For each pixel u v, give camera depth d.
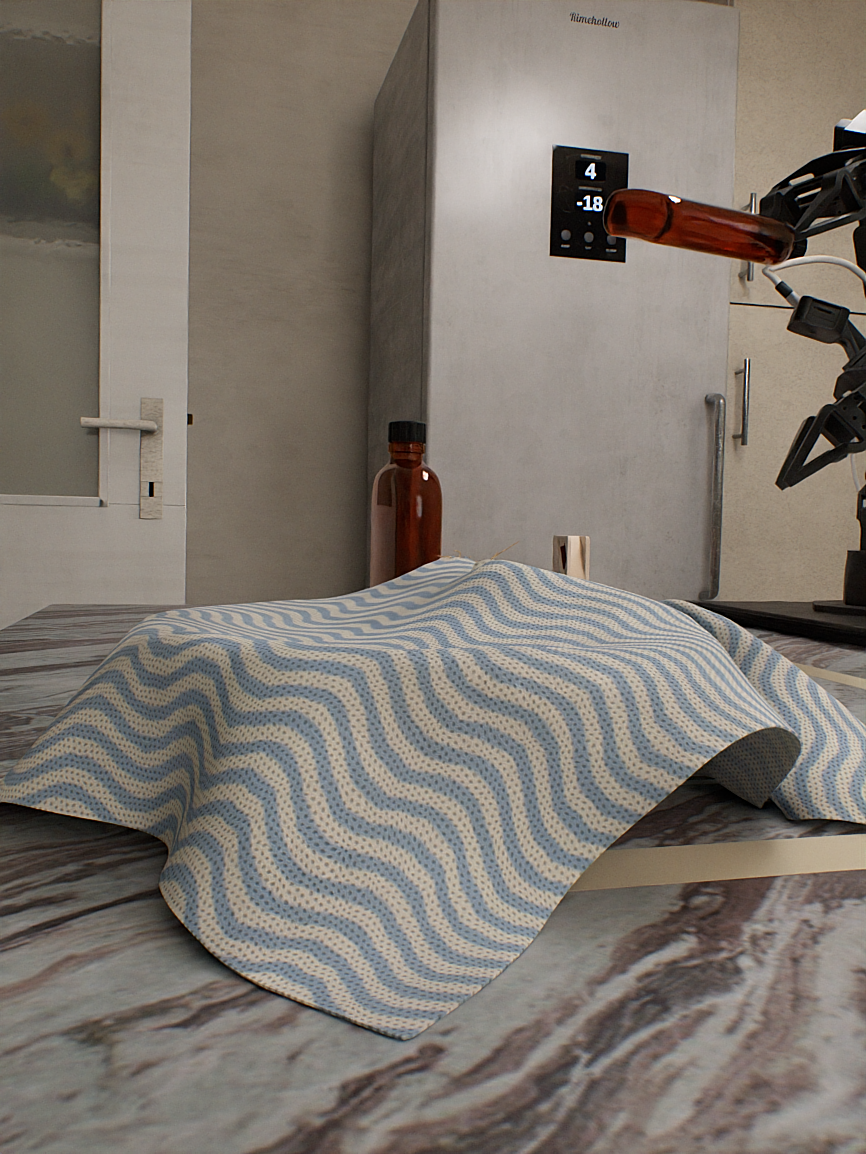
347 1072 0.226
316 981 0.267
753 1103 0.217
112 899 0.327
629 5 1.812
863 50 2.005
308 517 2.376
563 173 1.797
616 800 0.325
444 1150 0.198
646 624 0.426
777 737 0.416
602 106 1.810
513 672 0.335
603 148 1.814
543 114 1.784
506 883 0.314
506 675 0.334
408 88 1.945
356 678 0.330
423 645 0.413
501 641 0.414
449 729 0.326
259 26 2.293
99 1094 0.215
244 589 2.349
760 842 0.401
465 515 1.788
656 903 0.334
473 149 1.757
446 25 1.735
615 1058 0.235
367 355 2.390
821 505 2.034
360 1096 0.217
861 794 0.425
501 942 0.292
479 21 1.748
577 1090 0.221
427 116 1.798
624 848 0.391
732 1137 0.205
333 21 2.331
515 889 0.313
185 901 0.296
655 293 1.853
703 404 1.887
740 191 1.956
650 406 1.862
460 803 0.320
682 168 1.853
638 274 1.843
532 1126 0.207
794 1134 0.206
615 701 0.335
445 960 0.281
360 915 0.293
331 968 0.273
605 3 1.801
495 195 1.771
